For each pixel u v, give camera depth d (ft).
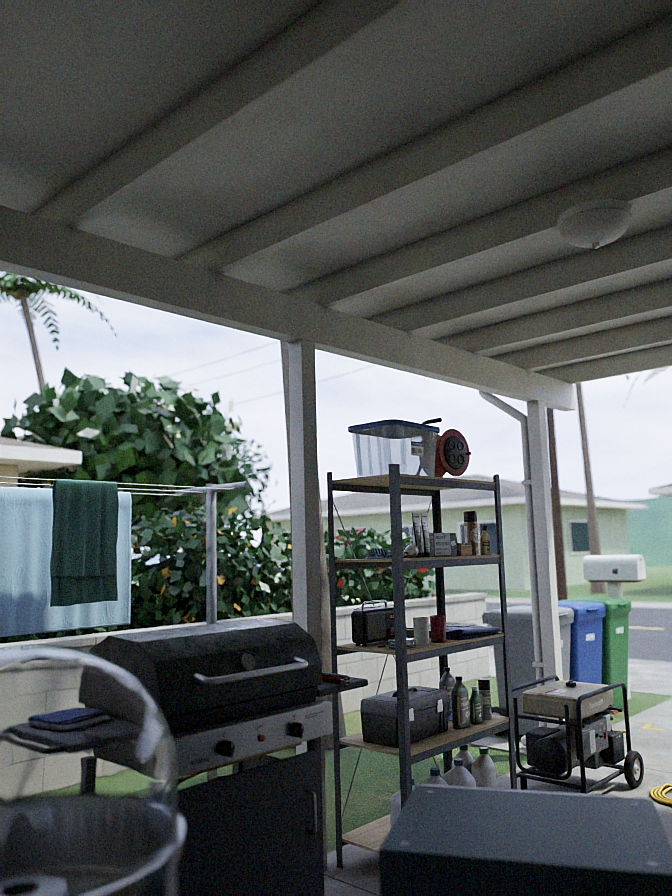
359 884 9.857
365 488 11.777
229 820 7.195
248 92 6.361
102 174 8.049
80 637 15.079
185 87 6.832
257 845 7.402
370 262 10.983
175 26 6.040
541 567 16.050
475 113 7.297
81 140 7.656
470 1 5.851
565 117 6.670
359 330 12.201
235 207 9.231
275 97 6.262
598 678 18.767
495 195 9.099
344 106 7.191
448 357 14.028
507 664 11.821
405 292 12.460
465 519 11.913
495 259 11.131
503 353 16.580
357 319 12.196
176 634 7.678
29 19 5.918
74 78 6.662
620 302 12.670
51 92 6.853
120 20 5.956
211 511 14.264
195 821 6.919
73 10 5.833
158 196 8.895
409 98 7.091
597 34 6.269
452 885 5.249
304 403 11.070
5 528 12.189
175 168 8.261
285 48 6.065
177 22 5.995
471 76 6.784
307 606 10.642
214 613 14.023
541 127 6.819
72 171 8.266
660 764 14.808
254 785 7.460
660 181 8.111
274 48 6.164
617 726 17.966
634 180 8.313
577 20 6.095
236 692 7.462
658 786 13.313
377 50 6.396
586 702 13.123
